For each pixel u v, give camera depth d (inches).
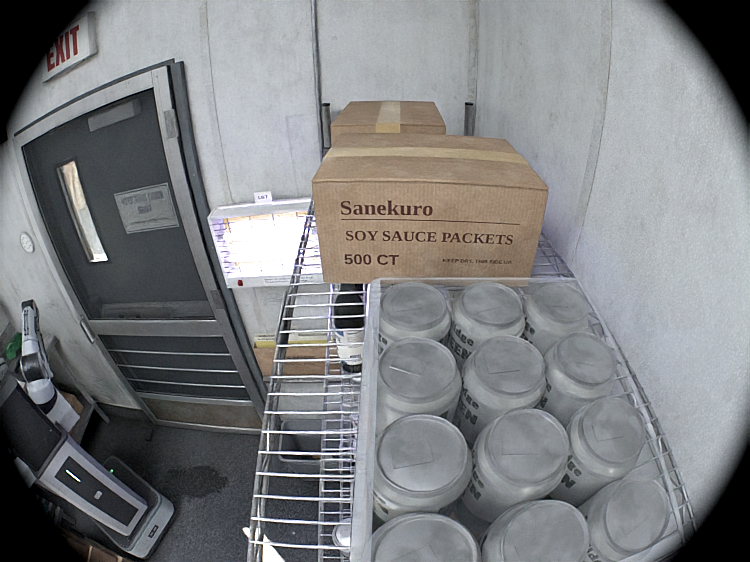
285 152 44.00
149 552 50.77
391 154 19.89
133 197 44.47
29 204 42.22
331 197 17.63
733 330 8.57
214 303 56.85
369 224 18.44
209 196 46.82
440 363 9.95
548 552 5.36
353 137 23.20
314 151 44.22
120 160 44.32
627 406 8.07
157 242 54.12
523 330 11.61
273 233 47.00
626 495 6.01
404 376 9.63
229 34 33.36
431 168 18.01
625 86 13.67
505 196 16.92
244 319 61.14
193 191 44.81
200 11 30.52
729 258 8.81
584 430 7.64
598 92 16.20
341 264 20.06
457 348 12.17
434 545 5.93
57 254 48.52
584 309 11.46
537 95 24.32
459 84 39.31
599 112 16.67
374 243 19.12
